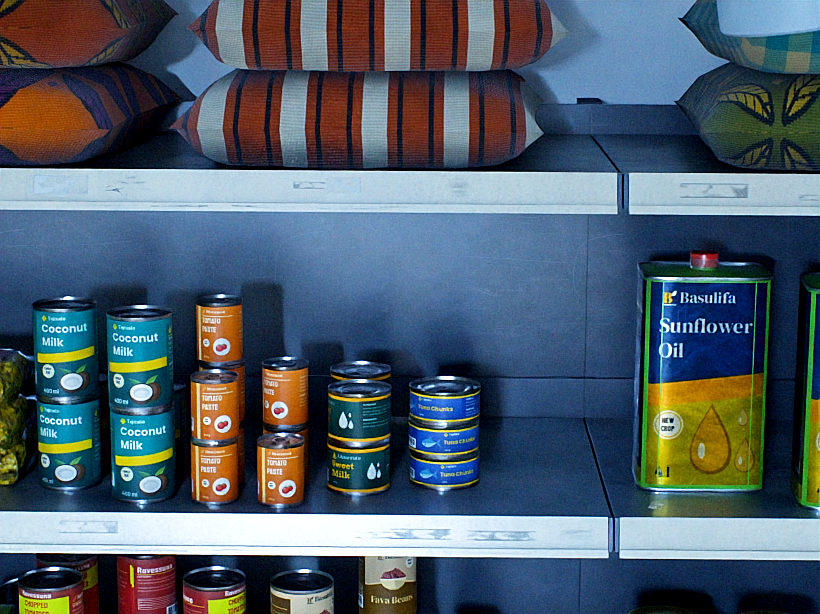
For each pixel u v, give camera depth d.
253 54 1.962
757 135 1.986
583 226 2.436
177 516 2.046
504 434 2.400
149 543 2.046
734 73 2.104
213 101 2.002
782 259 2.442
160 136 2.349
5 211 2.442
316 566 2.532
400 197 1.969
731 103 2.000
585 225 2.436
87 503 2.094
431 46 1.959
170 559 2.237
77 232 2.446
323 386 2.483
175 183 1.972
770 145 1.995
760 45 1.946
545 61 2.474
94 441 2.147
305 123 1.990
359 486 2.124
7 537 2.048
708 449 2.140
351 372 2.223
